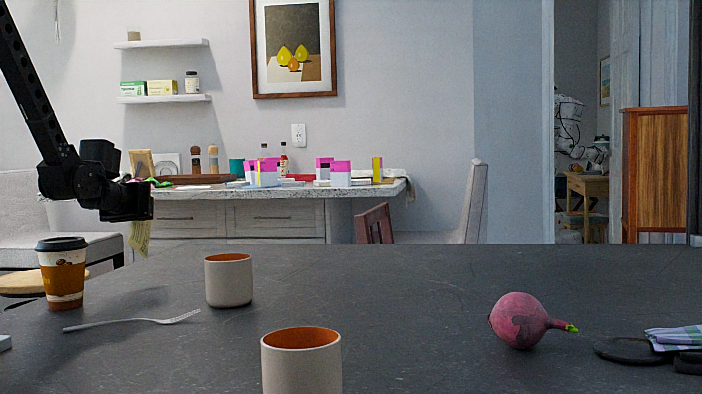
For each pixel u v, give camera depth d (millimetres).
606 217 5096
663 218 3273
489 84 3248
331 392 659
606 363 813
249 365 844
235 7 3354
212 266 1120
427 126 3263
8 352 926
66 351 923
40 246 1131
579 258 1472
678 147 3224
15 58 1024
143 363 863
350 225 3332
